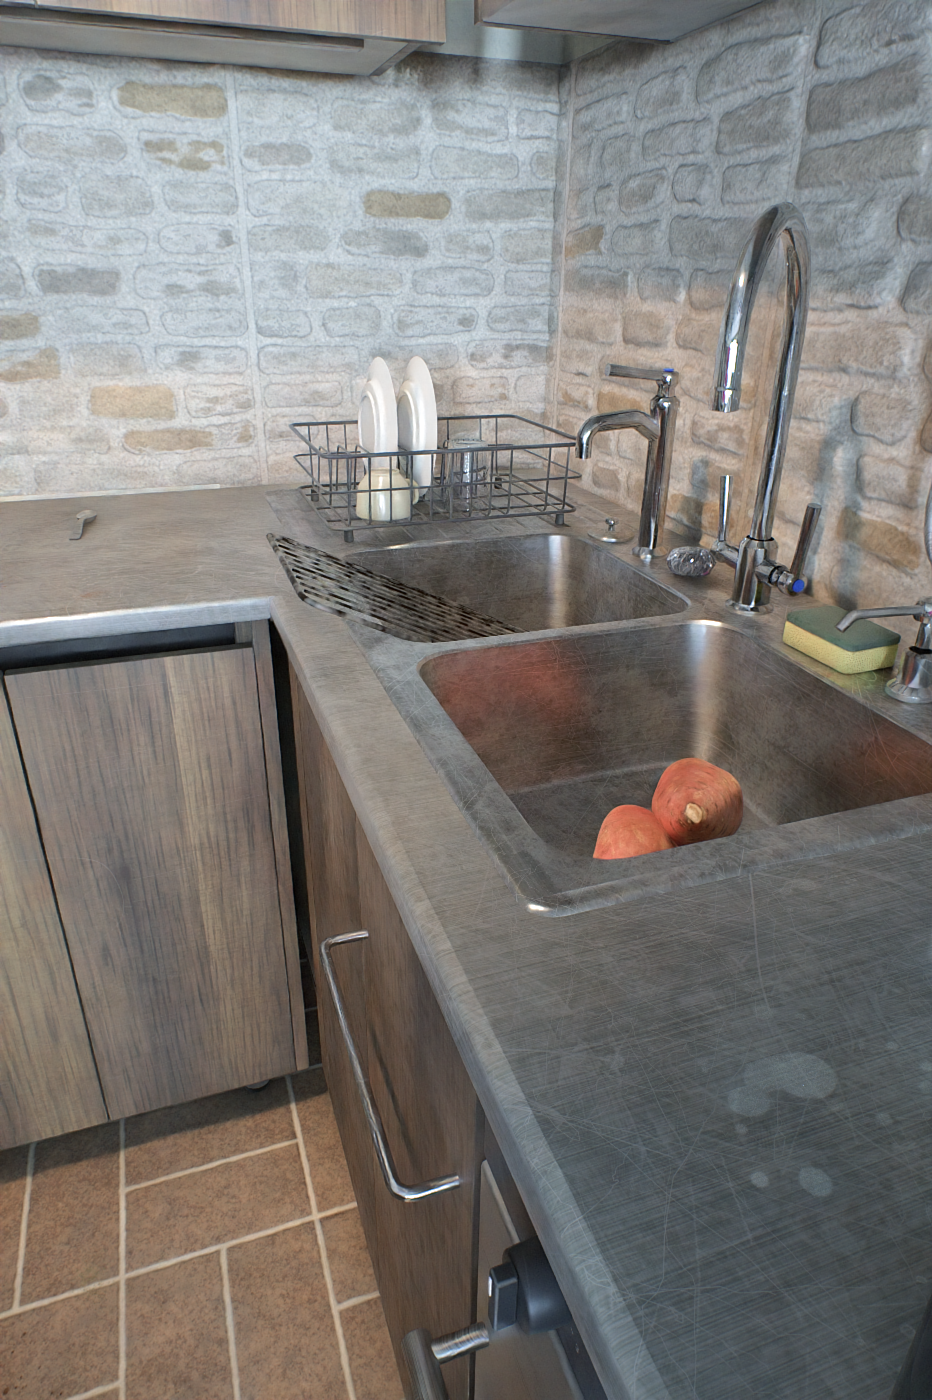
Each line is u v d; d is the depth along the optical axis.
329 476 1.469
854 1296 0.327
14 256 1.315
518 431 1.691
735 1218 0.354
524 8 1.008
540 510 1.330
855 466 0.964
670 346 1.267
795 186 0.992
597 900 0.528
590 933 0.506
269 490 1.508
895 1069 0.421
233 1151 1.371
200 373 1.464
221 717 1.094
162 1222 1.268
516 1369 0.505
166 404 1.462
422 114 1.414
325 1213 1.282
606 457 1.488
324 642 0.900
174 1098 1.326
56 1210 1.282
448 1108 0.580
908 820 0.608
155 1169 1.342
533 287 1.583
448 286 1.531
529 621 1.323
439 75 1.395
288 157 1.373
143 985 1.222
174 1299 1.173
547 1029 0.441
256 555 1.175
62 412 1.419
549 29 1.093
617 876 0.550
